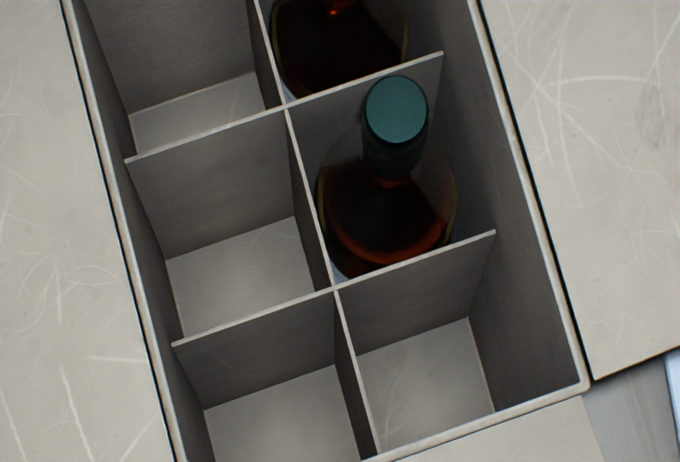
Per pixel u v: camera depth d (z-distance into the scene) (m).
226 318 1.066
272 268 1.072
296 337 0.938
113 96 0.959
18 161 0.750
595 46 0.747
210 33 1.010
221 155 0.911
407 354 1.062
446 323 1.061
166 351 0.808
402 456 0.739
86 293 0.741
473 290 0.988
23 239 0.742
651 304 0.730
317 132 0.931
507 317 0.906
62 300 0.739
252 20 0.957
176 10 0.961
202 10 0.974
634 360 0.731
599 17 0.747
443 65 0.898
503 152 0.787
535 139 0.756
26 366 0.730
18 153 0.751
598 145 0.744
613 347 0.735
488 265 0.925
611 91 0.743
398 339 1.055
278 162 0.958
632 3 0.742
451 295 0.979
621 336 0.734
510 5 0.764
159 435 0.732
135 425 0.732
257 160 0.941
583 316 0.742
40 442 0.723
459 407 1.056
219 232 1.053
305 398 1.057
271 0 0.995
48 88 0.760
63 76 0.762
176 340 0.946
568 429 0.733
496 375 1.007
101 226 0.749
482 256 0.905
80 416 0.729
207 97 1.093
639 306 0.732
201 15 0.980
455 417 1.055
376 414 1.055
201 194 0.965
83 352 0.735
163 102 1.091
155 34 0.983
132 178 0.895
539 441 0.732
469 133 0.871
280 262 1.073
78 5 0.834
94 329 0.738
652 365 1.067
